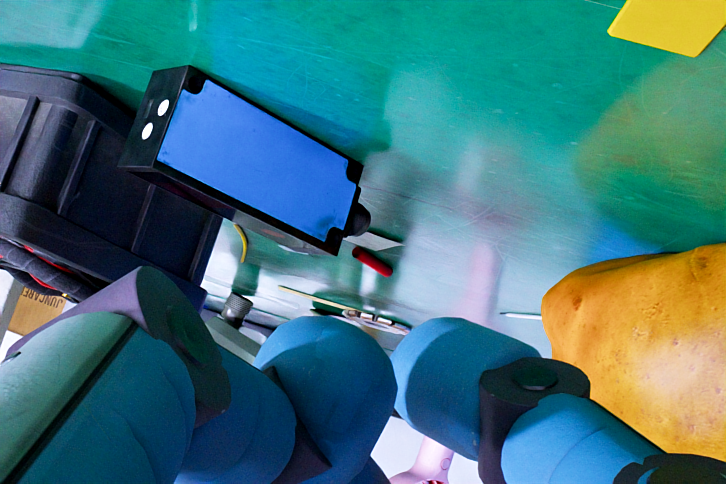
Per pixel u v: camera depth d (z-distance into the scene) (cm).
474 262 37.5
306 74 22.8
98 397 6.4
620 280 24.1
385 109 23.3
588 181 23.4
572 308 25.5
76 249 29.1
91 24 24.7
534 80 18.6
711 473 8.7
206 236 35.8
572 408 10.8
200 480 9.3
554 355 27.2
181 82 24.9
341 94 23.4
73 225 28.8
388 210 33.6
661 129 18.7
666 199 22.6
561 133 20.9
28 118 28.9
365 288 54.4
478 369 12.4
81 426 5.9
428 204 30.9
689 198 22.0
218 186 25.3
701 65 15.5
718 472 8.7
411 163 27.0
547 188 25.0
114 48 26.0
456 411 12.3
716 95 16.4
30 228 27.3
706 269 22.0
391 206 32.9
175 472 7.0
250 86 25.2
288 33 20.7
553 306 26.6
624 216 25.1
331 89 23.3
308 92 24.1
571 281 26.5
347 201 28.2
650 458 9.3
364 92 22.7
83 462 5.5
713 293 21.2
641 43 15.4
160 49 24.8
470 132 22.9
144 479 6.0
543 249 31.7
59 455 5.4
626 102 18.1
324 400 10.8
